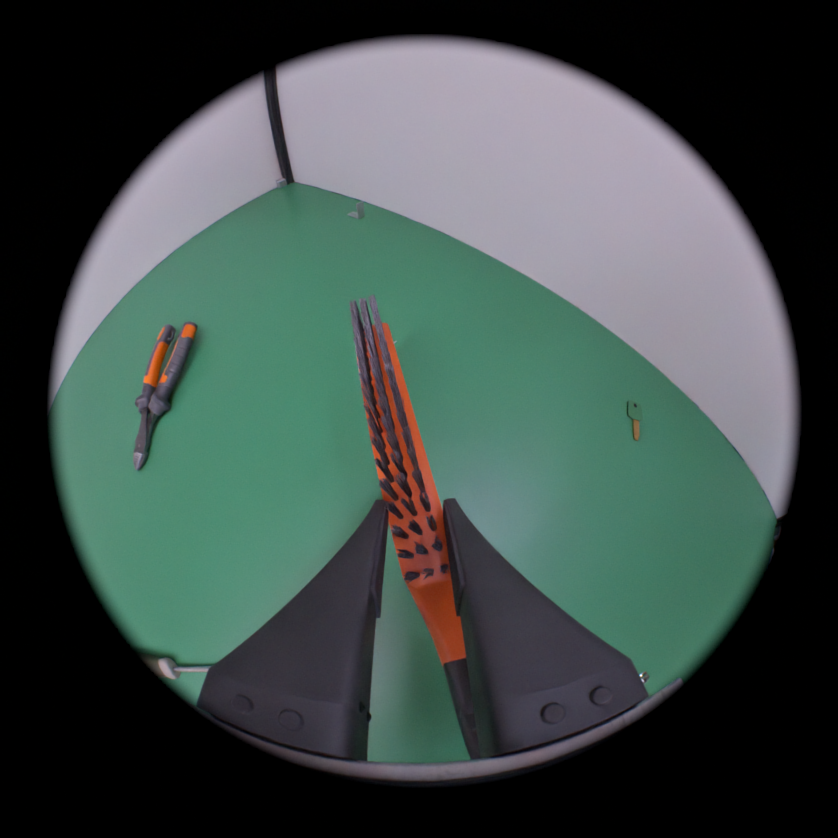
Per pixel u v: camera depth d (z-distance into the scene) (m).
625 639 0.177
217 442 0.244
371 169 0.373
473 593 0.061
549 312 0.336
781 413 0.168
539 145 0.212
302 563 0.206
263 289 0.335
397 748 0.133
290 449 0.247
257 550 0.206
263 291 0.334
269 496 0.227
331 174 0.429
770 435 0.197
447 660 0.103
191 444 0.241
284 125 0.362
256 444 0.247
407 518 0.113
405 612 0.195
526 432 0.265
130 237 0.284
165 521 0.205
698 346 0.244
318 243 0.381
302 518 0.222
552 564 0.213
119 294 0.334
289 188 0.487
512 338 0.313
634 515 0.231
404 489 0.105
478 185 0.300
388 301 0.328
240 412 0.259
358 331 0.143
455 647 0.103
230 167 0.369
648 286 0.251
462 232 0.378
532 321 0.326
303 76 0.232
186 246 0.401
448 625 0.104
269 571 0.200
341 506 0.229
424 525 0.112
